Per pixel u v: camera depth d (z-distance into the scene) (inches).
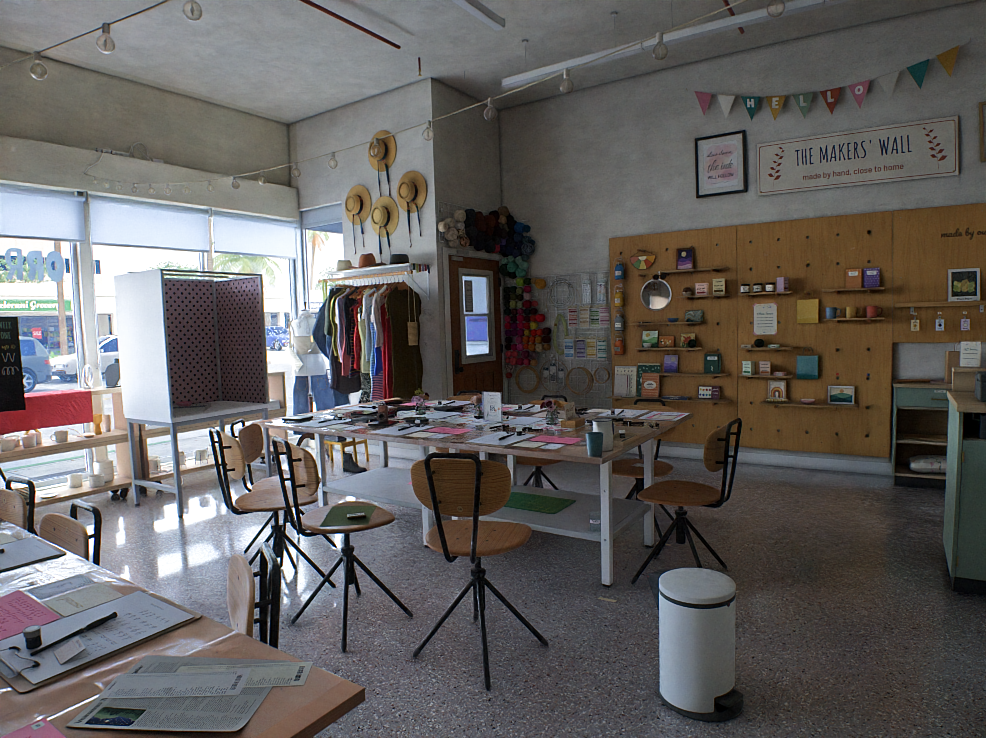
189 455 235.14
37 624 47.16
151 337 172.86
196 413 180.46
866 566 124.26
